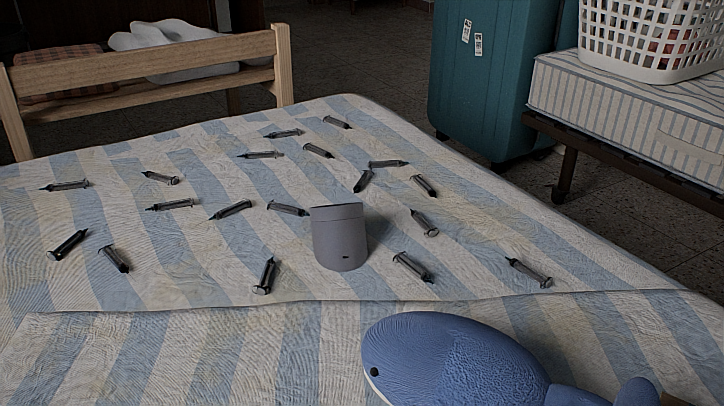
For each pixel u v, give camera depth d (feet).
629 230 5.847
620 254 2.828
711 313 2.464
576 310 2.492
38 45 9.709
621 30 4.898
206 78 4.795
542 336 2.360
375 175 3.517
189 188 3.366
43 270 2.706
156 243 2.899
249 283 2.640
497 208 3.198
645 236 5.758
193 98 8.800
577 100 5.377
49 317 2.428
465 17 6.416
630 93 4.866
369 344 1.980
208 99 8.771
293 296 2.566
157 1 10.383
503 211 3.172
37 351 2.262
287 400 2.079
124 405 2.053
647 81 4.905
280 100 4.907
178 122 8.034
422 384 1.803
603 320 2.441
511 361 1.813
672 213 6.127
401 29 12.225
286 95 4.888
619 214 6.101
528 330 2.388
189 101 8.696
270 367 2.208
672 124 4.646
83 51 4.788
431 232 2.938
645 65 5.327
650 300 2.542
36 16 9.504
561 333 2.374
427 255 2.832
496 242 2.929
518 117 6.291
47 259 2.778
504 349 1.848
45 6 9.507
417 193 3.337
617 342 2.334
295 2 14.259
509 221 3.092
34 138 7.561
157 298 2.548
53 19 9.652
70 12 9.737
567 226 3.040
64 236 2.943
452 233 2.995
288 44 4.684
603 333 2.376
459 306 2.510
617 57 5.525
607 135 5.200
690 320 2.429
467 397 1.754
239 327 2.388
